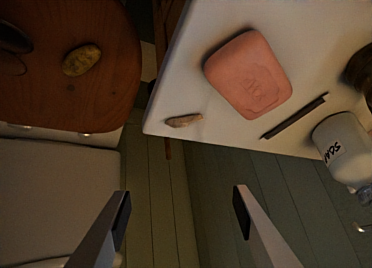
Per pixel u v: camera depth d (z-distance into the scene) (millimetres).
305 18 214
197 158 1087
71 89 586
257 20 205
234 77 216
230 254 777
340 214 470
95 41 508
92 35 497
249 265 690
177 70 227
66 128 683
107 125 715
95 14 468
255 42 197
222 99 271
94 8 460
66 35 486
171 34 309
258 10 198
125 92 638
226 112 289
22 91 564
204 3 183
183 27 196
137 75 609
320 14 214
